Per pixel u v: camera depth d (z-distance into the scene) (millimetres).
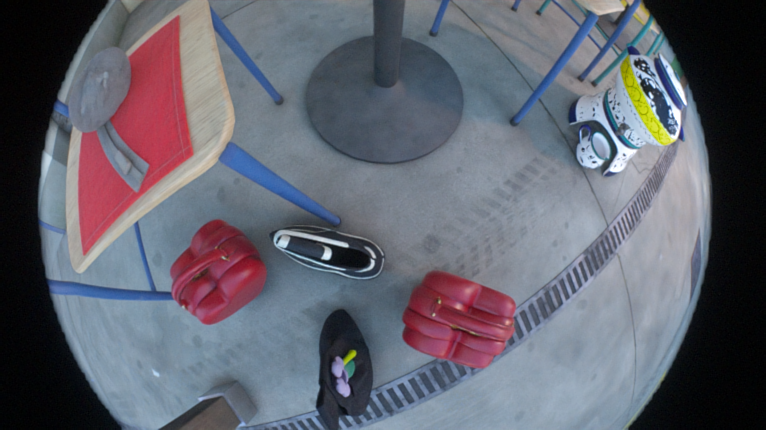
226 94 233
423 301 442
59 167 425
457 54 760
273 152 700
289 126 714
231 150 229
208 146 220
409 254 650
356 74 708
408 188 679
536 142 704
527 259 644
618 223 655
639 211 660
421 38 771
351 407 408
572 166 691
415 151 678
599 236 647
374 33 495
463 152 697
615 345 577
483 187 679
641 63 348
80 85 134
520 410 559
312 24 789
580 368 573
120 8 763
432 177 684
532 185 680
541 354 592
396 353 606
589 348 585
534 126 714
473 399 575
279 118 719
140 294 374
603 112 576
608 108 546
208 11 265
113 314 602
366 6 804
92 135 227
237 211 672
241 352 602
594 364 571
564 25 819
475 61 755
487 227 660
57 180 444
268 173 295
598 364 569
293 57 760
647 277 615
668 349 520
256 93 737
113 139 220
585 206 668
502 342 427
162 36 253
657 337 555
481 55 761
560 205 669
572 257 641
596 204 669
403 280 639
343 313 588
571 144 705
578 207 668
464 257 647
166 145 218
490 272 640
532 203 671
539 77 750
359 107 689
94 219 204
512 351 598
